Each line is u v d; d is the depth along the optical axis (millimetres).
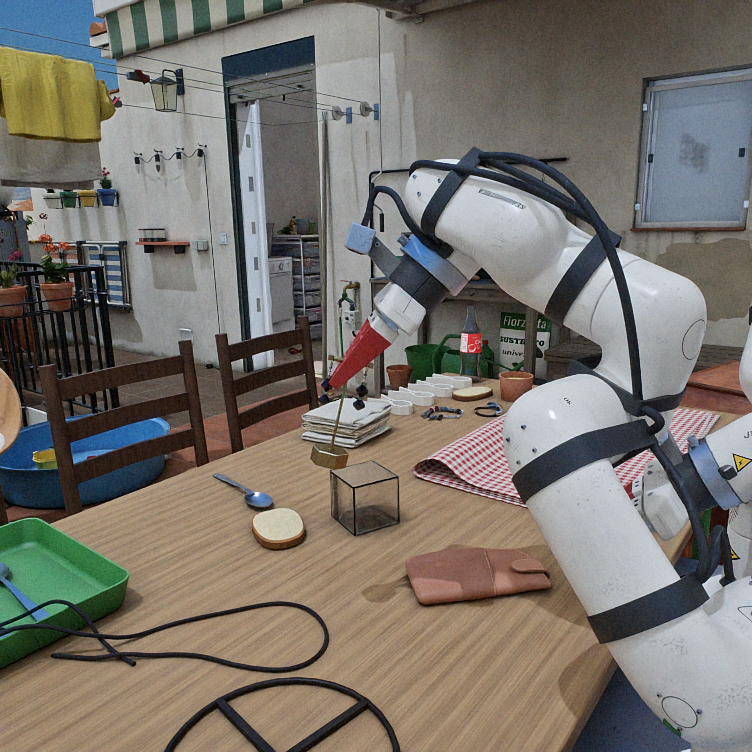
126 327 6050
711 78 2894
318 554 883
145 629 728
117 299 5899
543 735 569
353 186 4149
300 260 6121
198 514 1010
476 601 769
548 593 782
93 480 2762
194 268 5276
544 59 3273
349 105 4040
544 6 3220
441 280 642
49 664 673
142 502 1057
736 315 2992
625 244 3222
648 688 432
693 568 1039
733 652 413
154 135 5233
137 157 5345
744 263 2929
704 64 2865
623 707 750
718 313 3035
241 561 869
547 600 768
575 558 458
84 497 2766
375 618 740
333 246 4350
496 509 1008
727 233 2946
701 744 419
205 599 783
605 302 515
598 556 443
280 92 4371
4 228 4793
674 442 700
